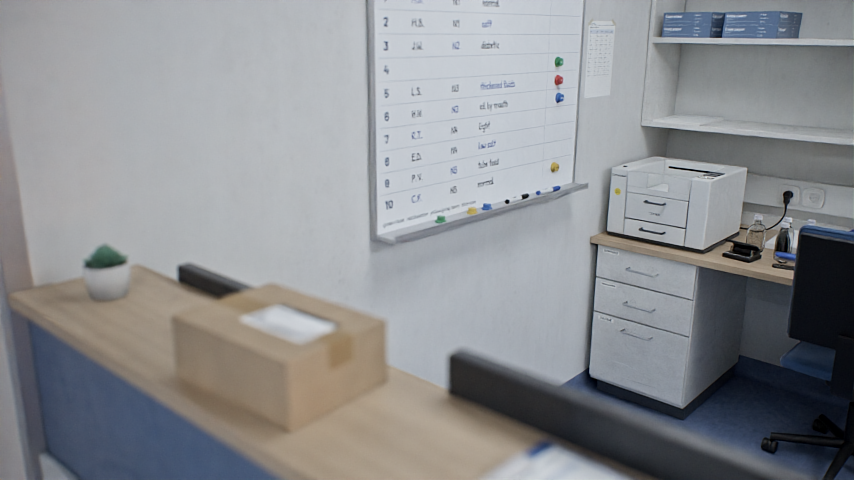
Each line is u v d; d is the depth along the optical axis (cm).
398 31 211.4
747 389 347.9
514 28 251.8
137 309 138.9
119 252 146.9
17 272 147.5
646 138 345.9
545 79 271.6
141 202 164.3
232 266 185.6
